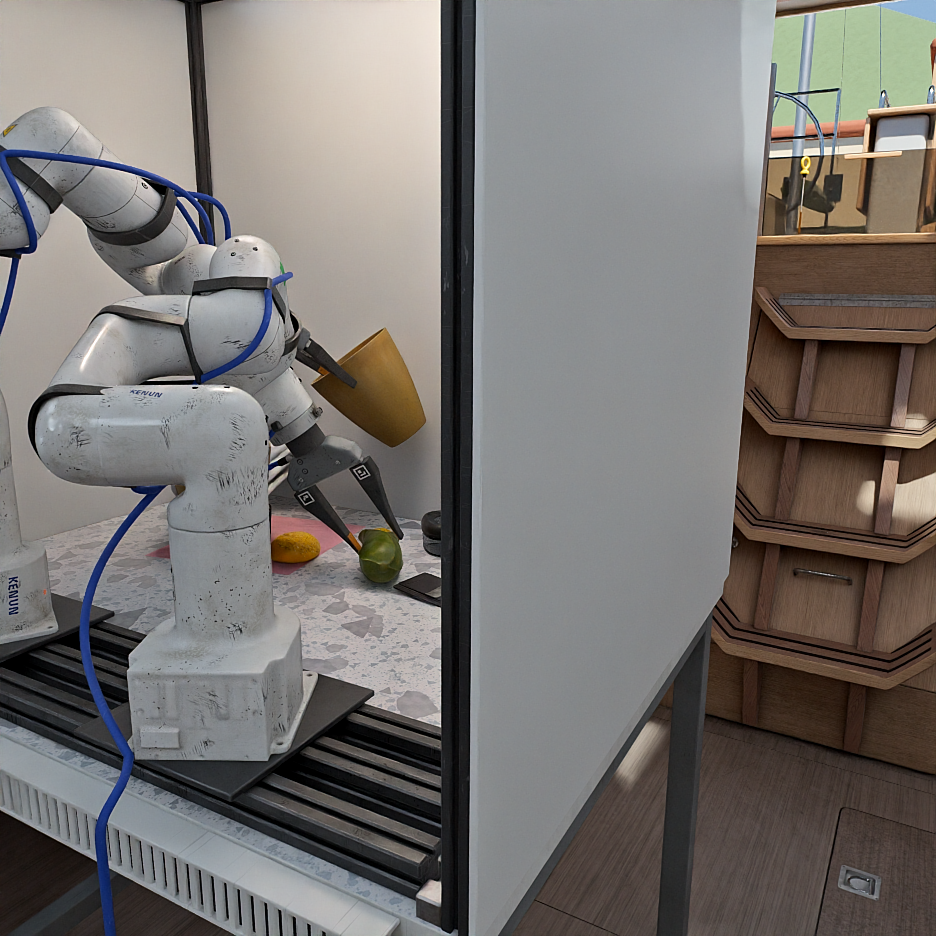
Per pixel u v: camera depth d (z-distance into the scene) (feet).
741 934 5.138
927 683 6.685
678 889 3.967
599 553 2.023
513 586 1.579
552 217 1.543
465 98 1.284
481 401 1.377
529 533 1.619
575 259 1.667
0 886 5.490
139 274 3.227
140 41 4.323
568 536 1.816
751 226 3.247
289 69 4.357
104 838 1.850
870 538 7.119
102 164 2.690
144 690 1.997
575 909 5.331
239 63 4.512
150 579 3.593
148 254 3.016
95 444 1.949
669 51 2.059
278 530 4.303
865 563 7.255
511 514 1.533
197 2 4.543
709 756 7.072
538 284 1.522
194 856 1.883
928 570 7.021
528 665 1.694
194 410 1.992
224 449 2.002
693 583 3.048
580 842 5.970
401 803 1.992
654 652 2.637
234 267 2.638
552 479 1.694
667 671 2.920
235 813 1.976
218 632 2.096
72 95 4.022
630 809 6.350
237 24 4.468
